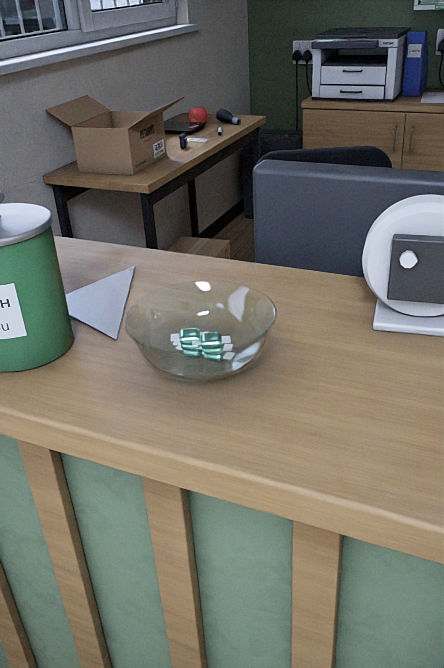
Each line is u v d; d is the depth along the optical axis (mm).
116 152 2138
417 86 3154
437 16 3206
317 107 3186
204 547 666
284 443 418
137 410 457
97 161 2182
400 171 667
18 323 487
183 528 638
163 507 634
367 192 671
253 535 622
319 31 3470
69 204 2398
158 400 466
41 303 493
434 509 362
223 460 406
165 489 618
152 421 445
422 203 496
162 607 730
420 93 3216
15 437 477
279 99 3746
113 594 793
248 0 3543
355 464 397
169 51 2875
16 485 760
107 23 2491
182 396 469
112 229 2694
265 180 712
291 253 744
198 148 2438
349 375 483
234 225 3784
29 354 504
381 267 524
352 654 652
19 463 733
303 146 3316
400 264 505
